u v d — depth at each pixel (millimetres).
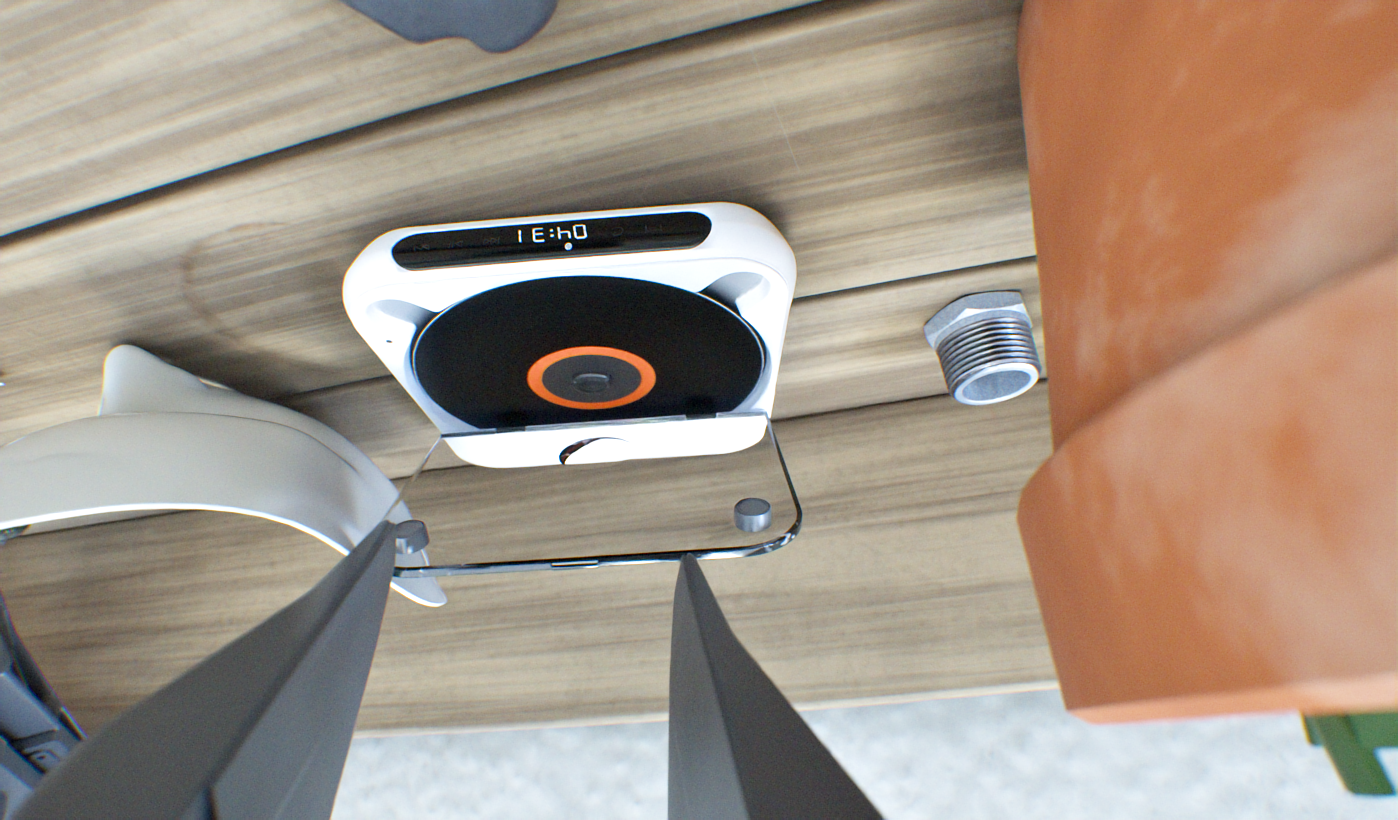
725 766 107
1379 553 55
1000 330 239
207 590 373
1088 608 89
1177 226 86
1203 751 260
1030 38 137
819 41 153
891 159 186
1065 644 98
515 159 179
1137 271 92
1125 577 81
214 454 179
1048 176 123
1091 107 109
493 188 188
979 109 172
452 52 150
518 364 230
